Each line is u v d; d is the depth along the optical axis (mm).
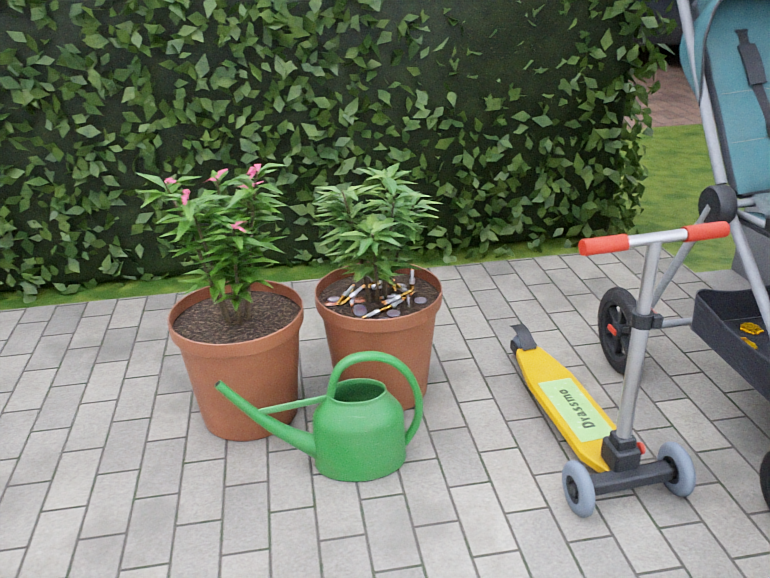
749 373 1577
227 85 2202
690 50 1598
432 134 2477
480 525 1487
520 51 2394
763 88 1623
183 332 1683
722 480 1583
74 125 2269
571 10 2359
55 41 2149
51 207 2361
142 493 1601
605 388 1902
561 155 2593
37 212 2377
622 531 1462
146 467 1677
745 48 1629
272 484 1614
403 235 1681
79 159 2311
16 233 2397
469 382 1945
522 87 2453
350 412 1545
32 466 1692
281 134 2391
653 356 2031
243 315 1748
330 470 1608
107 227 2420
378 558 1418
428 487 1591
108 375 2027
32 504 1580
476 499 1554
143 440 1766
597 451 1581
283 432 1592
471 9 2306
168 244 2487
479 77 2412
